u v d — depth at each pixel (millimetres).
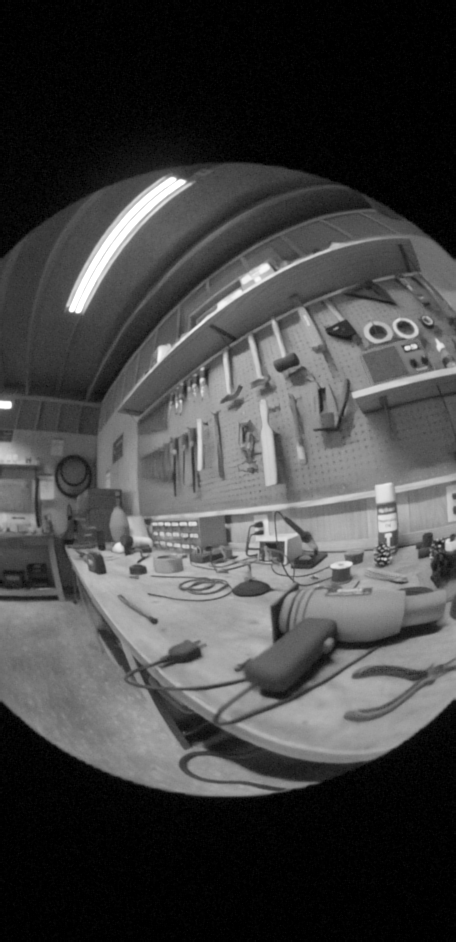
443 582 185
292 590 270
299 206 466
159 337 1840
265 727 81
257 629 278
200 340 1039
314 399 708
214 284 1255
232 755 261
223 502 1063
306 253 695
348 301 582
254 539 957
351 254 373
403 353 405
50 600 1812
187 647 211
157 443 1546
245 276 734
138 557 941
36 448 2379
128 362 2409
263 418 798
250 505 951
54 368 2215
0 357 1256
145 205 251
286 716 91
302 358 774
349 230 413
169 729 337
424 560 327
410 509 513
